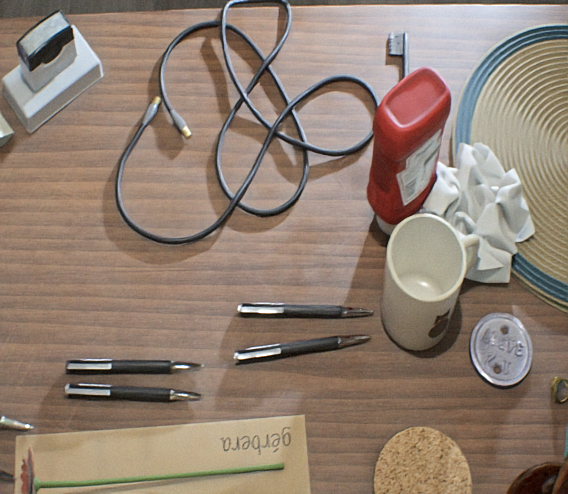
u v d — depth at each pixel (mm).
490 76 1291
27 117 1229
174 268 1174
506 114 1264
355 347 1140
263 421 1100
